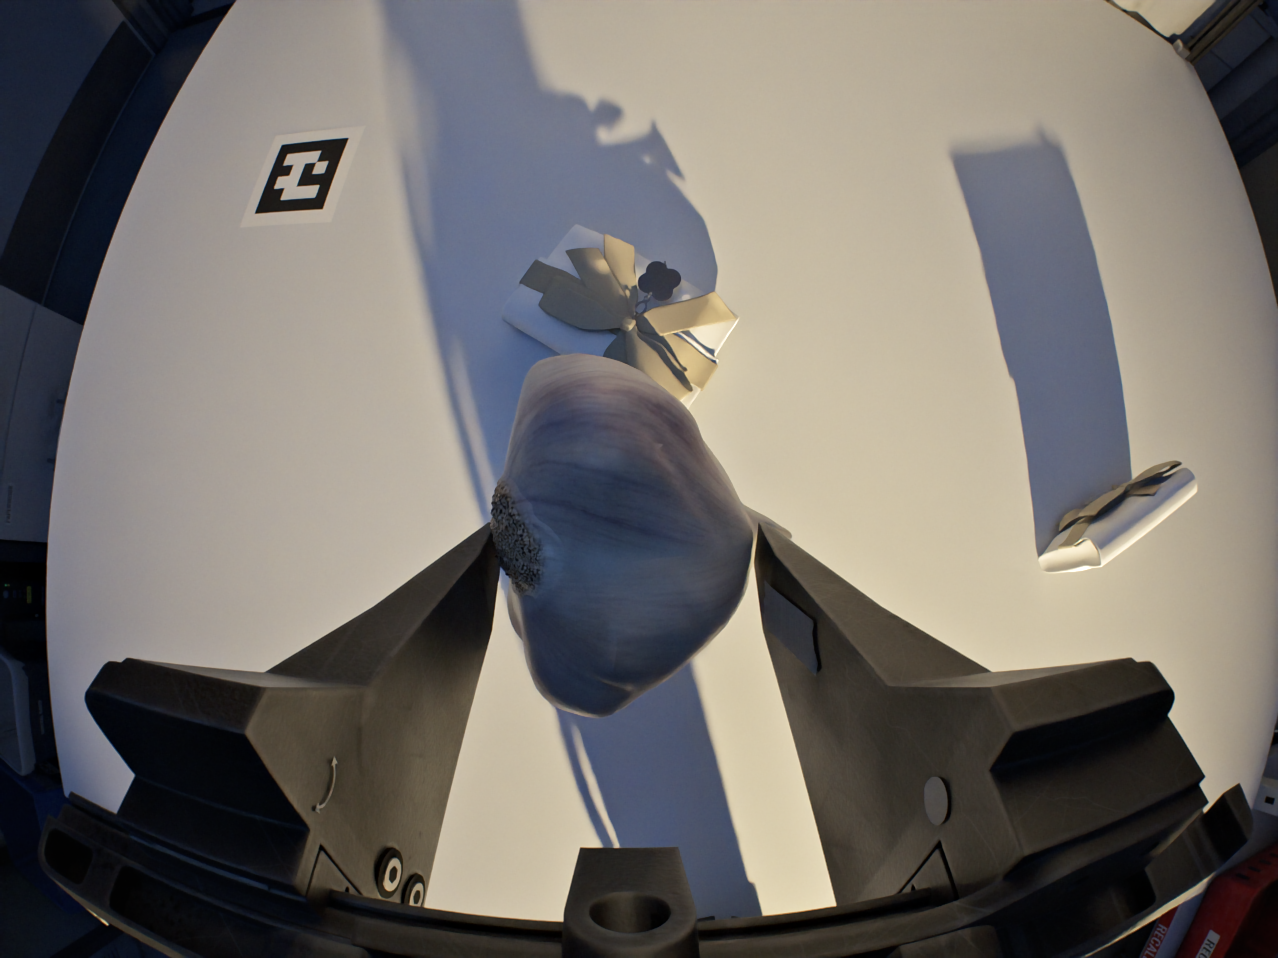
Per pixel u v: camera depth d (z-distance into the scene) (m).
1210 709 0.328
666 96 0.363
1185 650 0.333
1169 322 0.364
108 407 0.324
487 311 0.341
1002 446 0.344
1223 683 0.331
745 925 0.054
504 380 0.336
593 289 0.311
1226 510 0.348
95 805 0.051
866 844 0.074
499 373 0.337
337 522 0.324
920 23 0.386
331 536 0.323
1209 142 0.402
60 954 0.542
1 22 0.485
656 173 0.355
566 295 0.306
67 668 0.299
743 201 0.355
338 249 0.343
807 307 0.348
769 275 0.349
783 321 0.346
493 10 0.370
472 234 0.346
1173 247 0.374
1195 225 0.381
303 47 0.363
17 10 0.521
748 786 0.315
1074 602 0.334
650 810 0.312
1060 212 0.368
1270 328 0.375
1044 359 0.352
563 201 0.350
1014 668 0.328
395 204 0.347
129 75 1.170
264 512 0.322
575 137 0.356
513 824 0.308
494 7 0.371
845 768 0.083
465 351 0.338
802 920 0.054
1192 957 0.340
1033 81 0.386
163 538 0.317
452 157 0.352
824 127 0.365
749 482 0.335
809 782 0.096
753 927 0.054
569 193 0.351
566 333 0.316
